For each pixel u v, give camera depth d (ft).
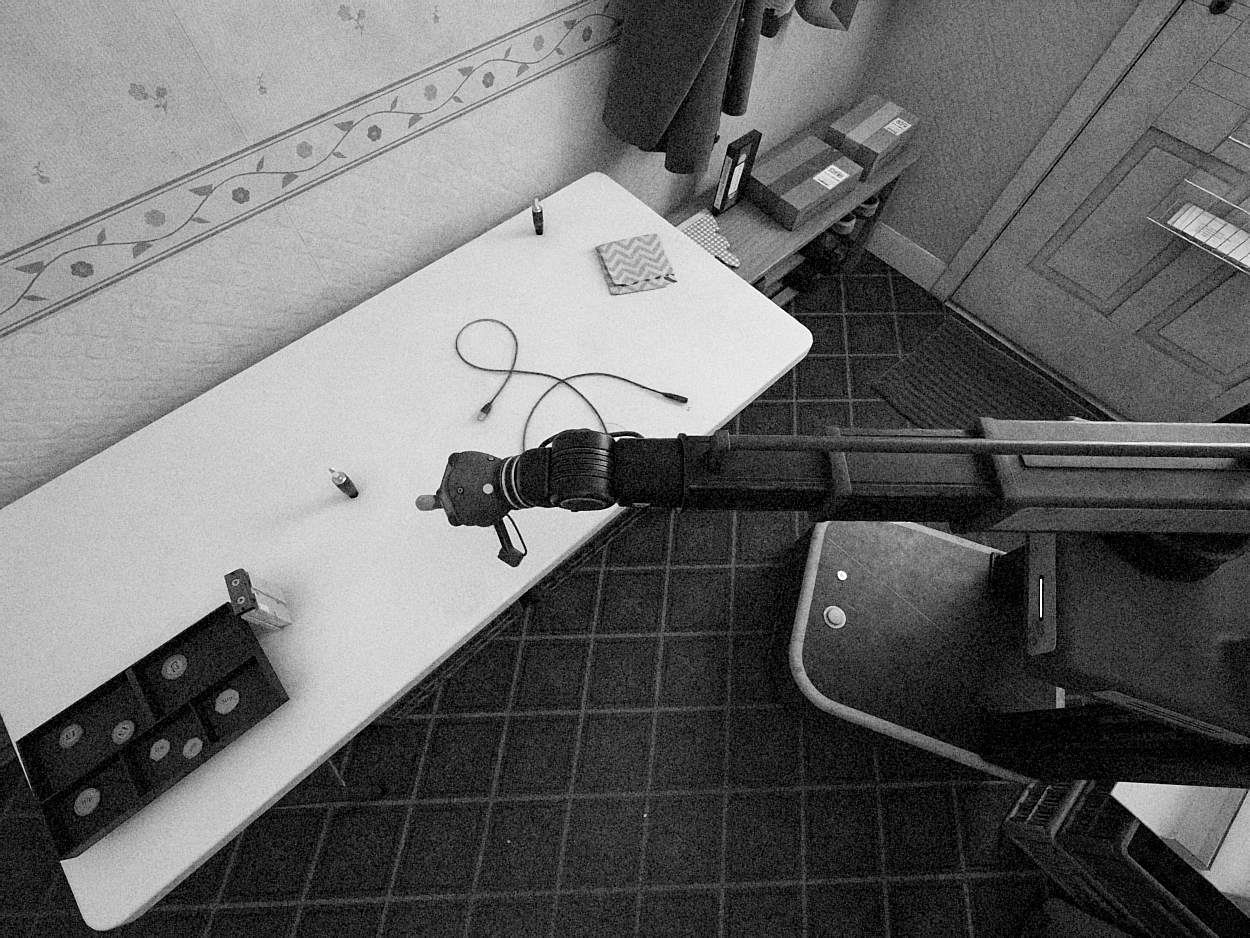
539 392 3.065
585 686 4.669
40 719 2.299
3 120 1.944
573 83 3.456
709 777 4.396
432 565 2.624
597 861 4.137
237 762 2.248
